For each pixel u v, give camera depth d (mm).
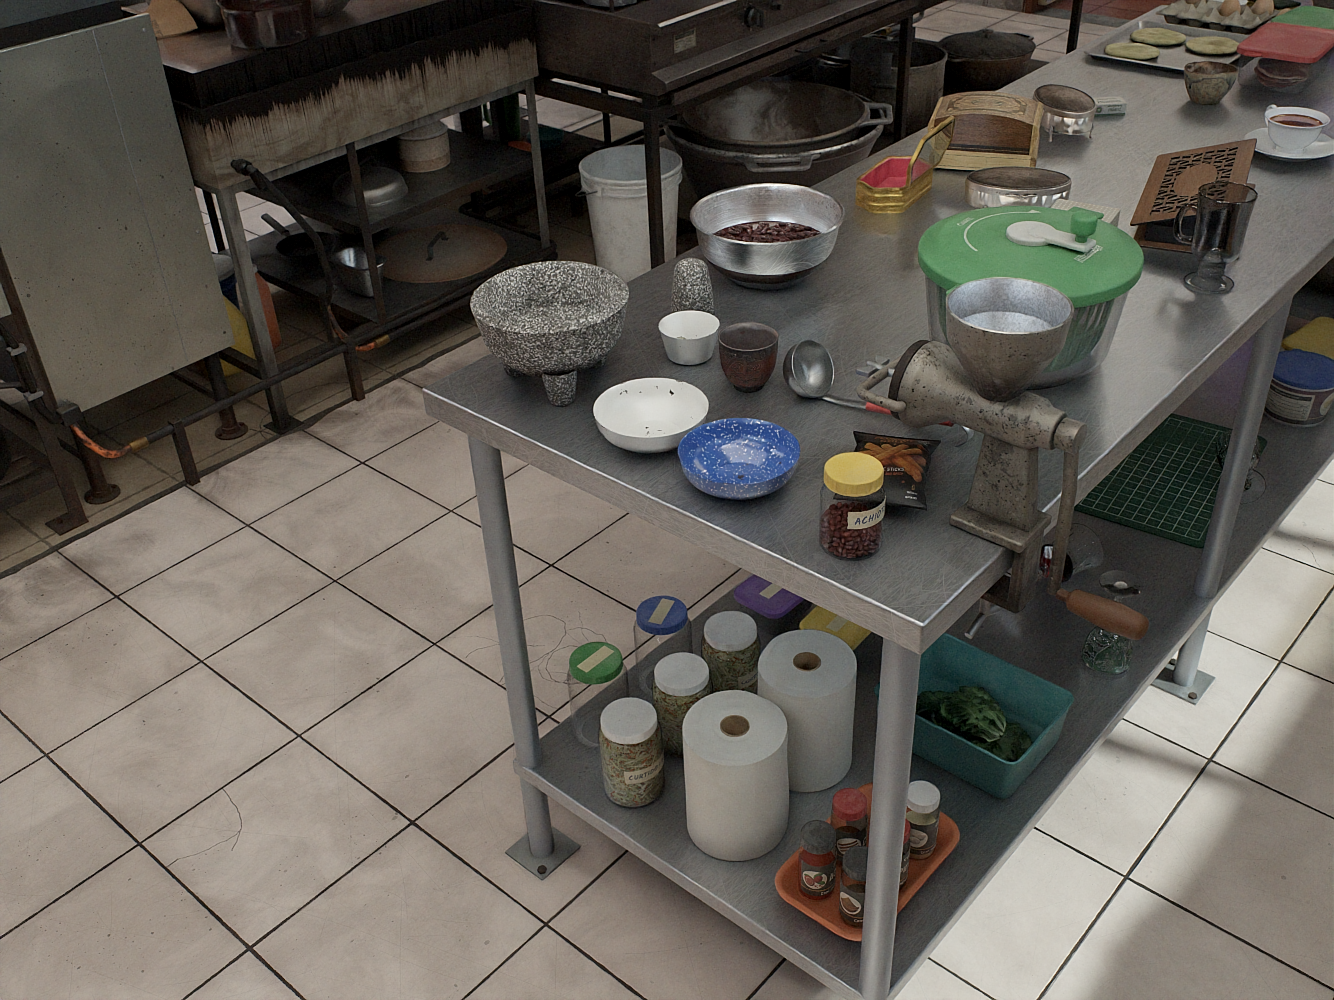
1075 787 2258
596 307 1672
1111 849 2146
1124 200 2076
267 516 3026
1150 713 2396
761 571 1380
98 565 2896
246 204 4614
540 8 3449
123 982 2011
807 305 1819
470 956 2025
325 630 2682
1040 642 2240
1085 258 1538
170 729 2463
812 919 1795
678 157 3790
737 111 4184
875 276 1886
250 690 2543
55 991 2003
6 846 2244
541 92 3601
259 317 3158
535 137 3633
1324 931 2002
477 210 4044
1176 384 1605
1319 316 3142
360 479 3139
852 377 1650
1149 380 1615
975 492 1369
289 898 2130
